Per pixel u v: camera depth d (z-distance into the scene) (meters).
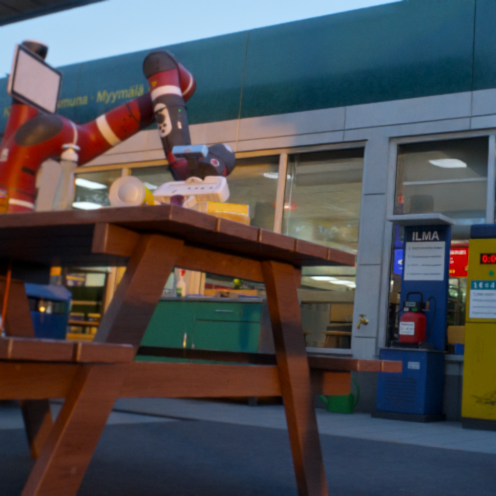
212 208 1.926
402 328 5.859
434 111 6.476
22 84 2.340
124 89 8.366
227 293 6.794
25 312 2.750
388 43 6.835
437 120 6.455
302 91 7.187
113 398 1.613
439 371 5.841
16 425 3.779
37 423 2.771
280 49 7.418
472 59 6.404
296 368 2.174
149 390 1.750
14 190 2.294
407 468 3.161
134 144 8.119
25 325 2.748
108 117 2.522
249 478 2.670
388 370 2.339
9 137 2.342
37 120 2.328
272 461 3.125
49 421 2.815
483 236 5.502
